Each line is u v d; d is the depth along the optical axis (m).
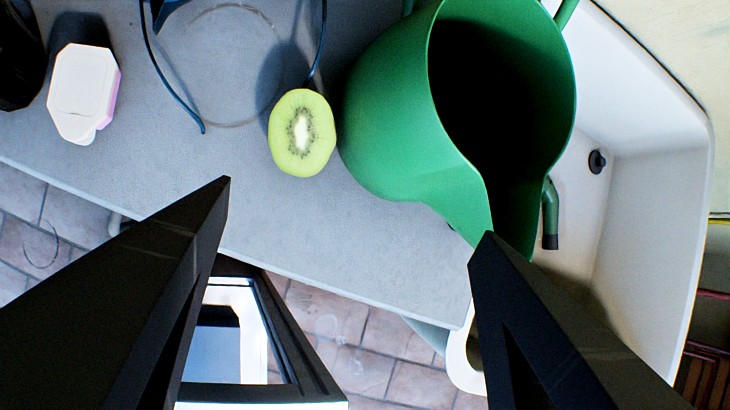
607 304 0.801
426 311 0.417
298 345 0.598
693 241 0.643
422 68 0.231
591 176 0.864
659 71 0.596
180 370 0.072
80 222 1.116
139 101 0.345
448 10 0.308
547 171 0.251
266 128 0.375
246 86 0.370
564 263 0.844
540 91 0.296
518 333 0.079
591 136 0.862
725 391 1.101
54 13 0.319
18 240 1.058
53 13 0.318
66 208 1.103
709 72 0.556
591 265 0.865
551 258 0.834
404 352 1.383
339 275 0.394
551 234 0.802
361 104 0.310
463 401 1.446
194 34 0.357
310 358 0.533
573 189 0.849
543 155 0.274
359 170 0.363
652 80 0.604
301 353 0.574
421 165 0.274
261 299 0.883
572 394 0.063
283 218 0.380
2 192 1.039
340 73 0.392
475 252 0.098
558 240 0.839
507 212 0.279
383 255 0.405
